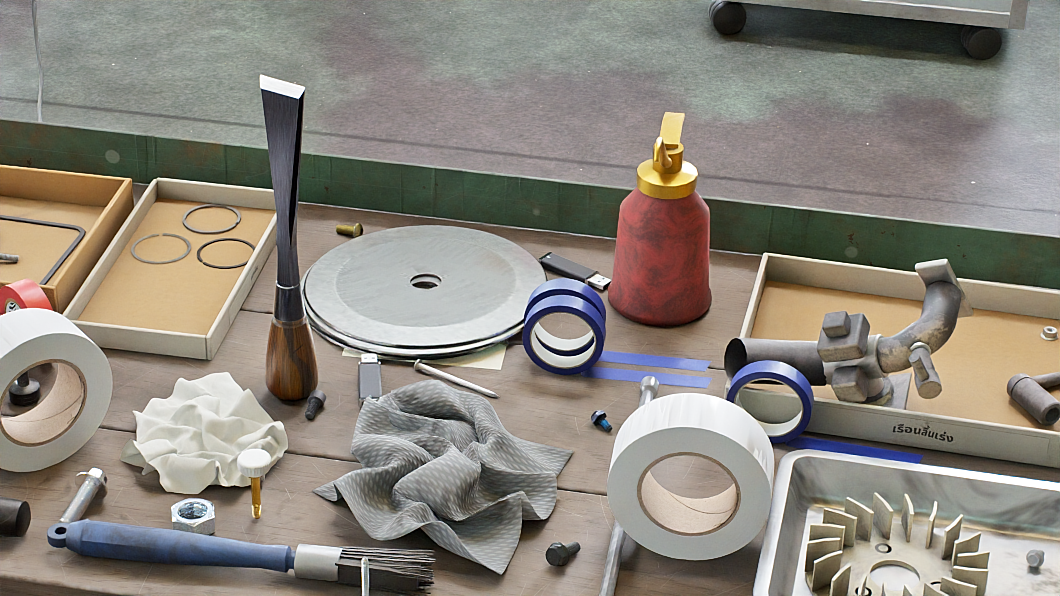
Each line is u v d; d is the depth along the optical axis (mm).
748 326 1775
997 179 3203
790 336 1803
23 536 1570
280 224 1651
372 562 1518
